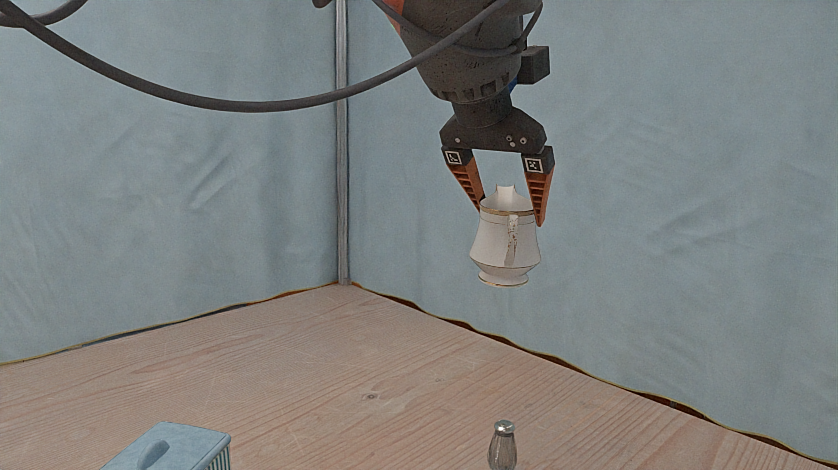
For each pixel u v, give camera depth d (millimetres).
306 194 1451
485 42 454
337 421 877
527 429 867
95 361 1051
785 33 745
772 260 794
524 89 1079
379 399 948
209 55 1199
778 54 757
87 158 1072
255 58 1276
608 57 944
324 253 1525
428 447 815
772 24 760
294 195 1435
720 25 806
